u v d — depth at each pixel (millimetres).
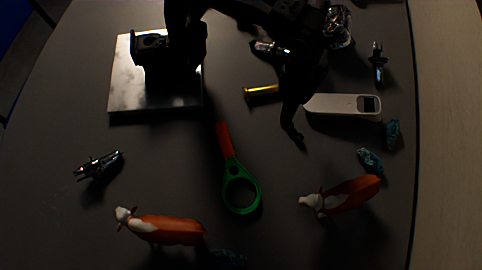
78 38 574
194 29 427
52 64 550
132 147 497
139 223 382
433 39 537
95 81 538
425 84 557
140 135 505
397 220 471
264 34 588
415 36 629
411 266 453
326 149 511
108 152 492
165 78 505
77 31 580
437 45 518
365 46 593
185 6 361
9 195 450
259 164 497
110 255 433
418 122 565
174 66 514
